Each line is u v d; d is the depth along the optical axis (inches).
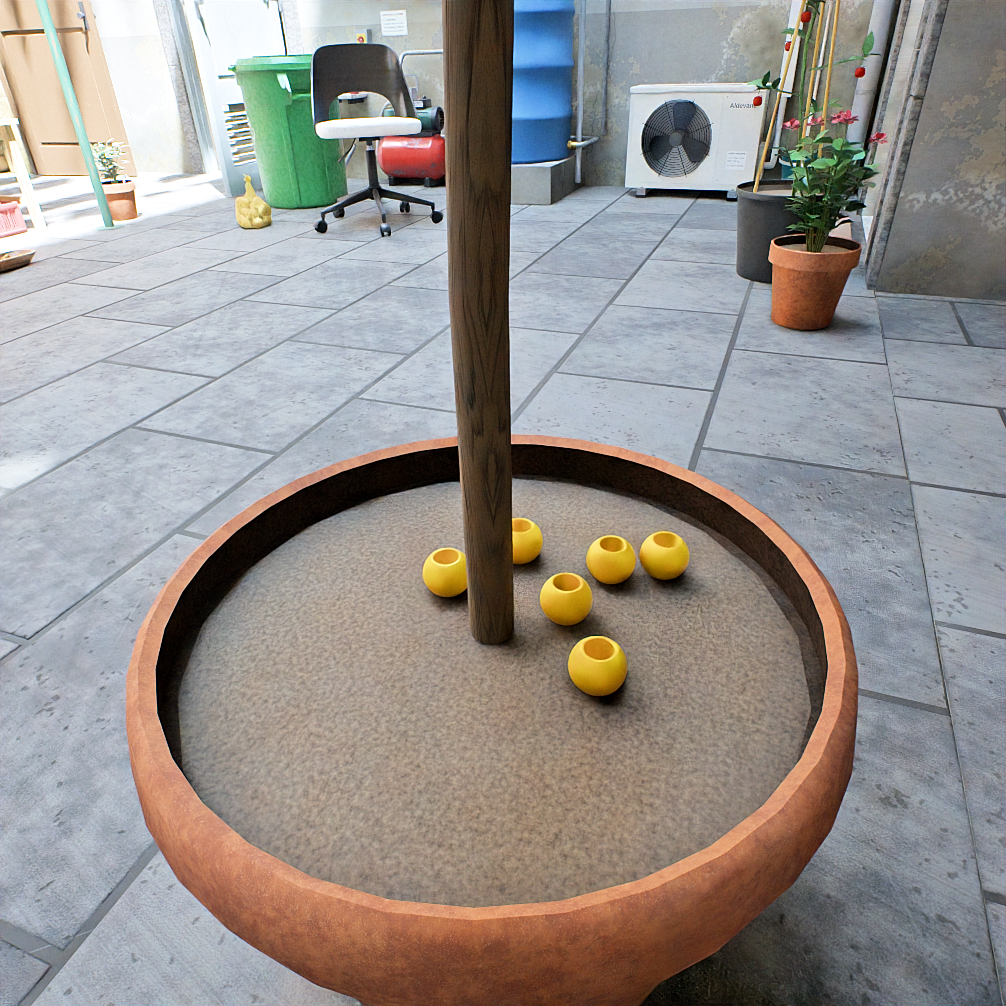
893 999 25.45
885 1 136.39
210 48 162.84
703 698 19.08
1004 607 42.70
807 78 150.77
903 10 120.70
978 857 29.78
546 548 25.00
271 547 25.59
